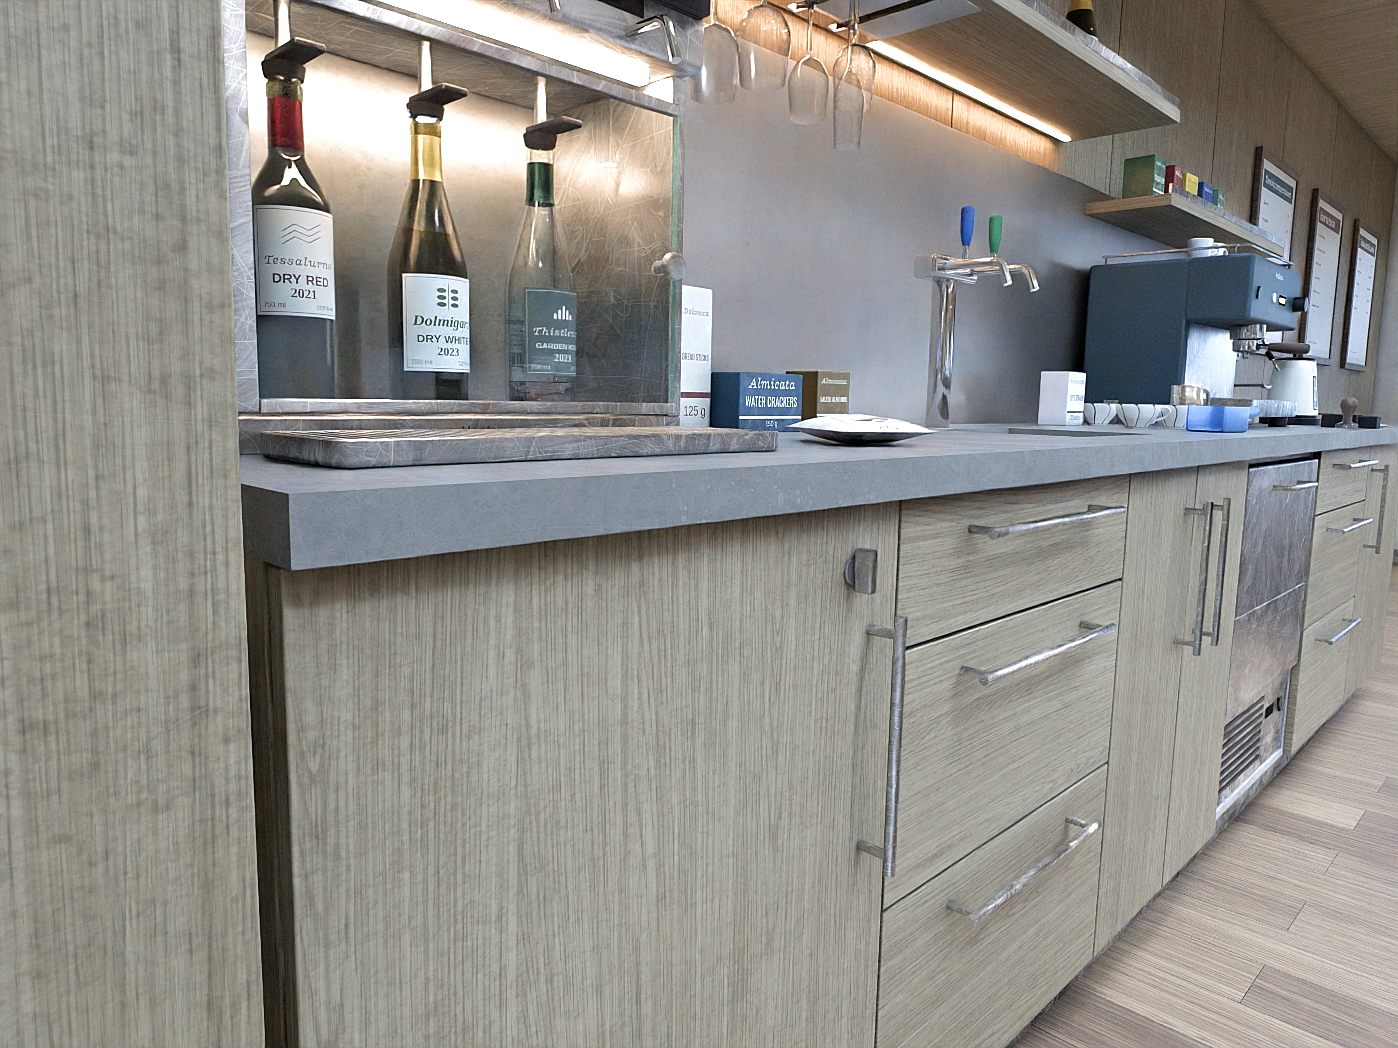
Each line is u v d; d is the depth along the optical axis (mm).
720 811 776
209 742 386
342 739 533
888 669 939
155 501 363
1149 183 2561
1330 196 4625
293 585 504
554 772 646
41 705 342
